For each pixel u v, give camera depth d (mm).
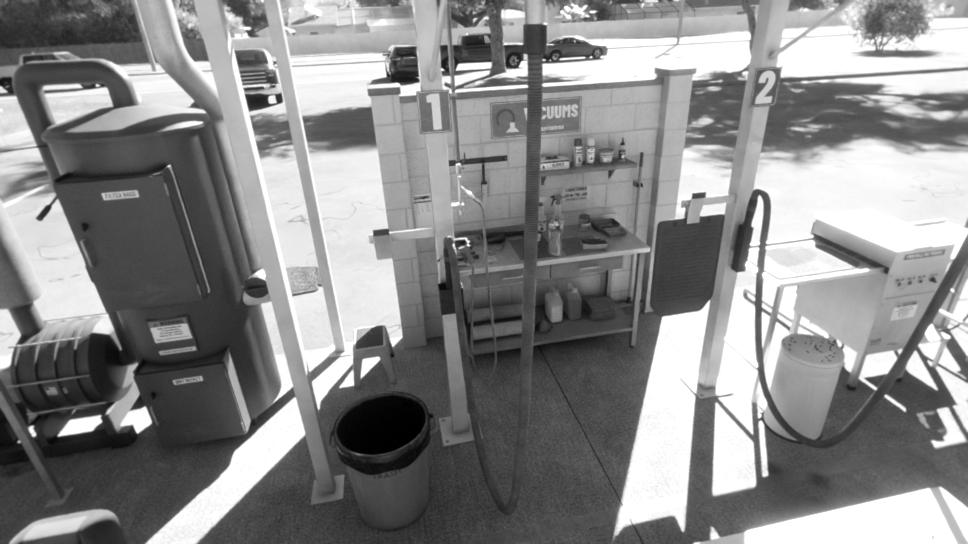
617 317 4227
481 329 3956
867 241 3316
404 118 3621
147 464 3252
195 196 2823
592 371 3917
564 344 4258
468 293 4313
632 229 4380
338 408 3655
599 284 4546
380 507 2654
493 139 3813
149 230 2654
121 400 3477
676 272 3176
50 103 19776
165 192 2594
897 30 25545
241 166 2138
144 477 3157
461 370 3156
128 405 3554
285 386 3907
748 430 3301
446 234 2763
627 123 3975
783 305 4676
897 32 25777
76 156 2534
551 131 3875
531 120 1407
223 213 3017
